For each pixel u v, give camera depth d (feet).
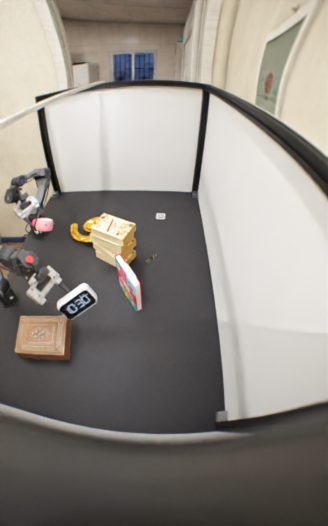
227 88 3.413
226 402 2.242
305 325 1.069
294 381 1.055
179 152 4.397
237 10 2.546
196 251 3.893
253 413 1.496
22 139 4.456
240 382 1.940
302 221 1.150
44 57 3.025
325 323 0.884
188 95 3.425
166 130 4.027
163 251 3.872
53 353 2.417
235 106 1.774
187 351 2.750
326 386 0.753
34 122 4.141
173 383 2.473
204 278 3.519
